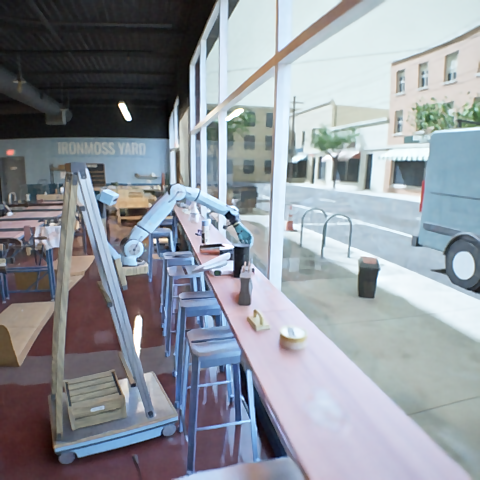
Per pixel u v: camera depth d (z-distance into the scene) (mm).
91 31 5925
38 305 4263
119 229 9566
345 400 975
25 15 5306
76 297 4588
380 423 874
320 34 1388
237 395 2282
